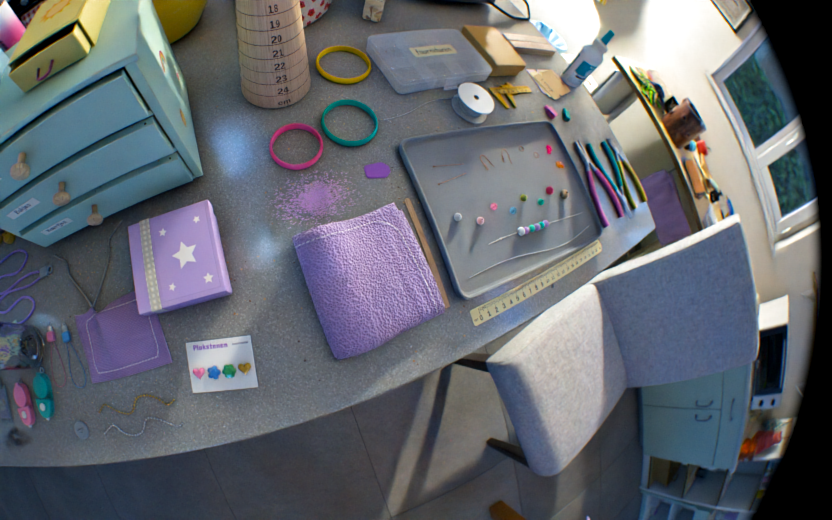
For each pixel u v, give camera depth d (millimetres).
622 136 1154
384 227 274
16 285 261
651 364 578
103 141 182
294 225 285
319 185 294
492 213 291
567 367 693
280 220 285
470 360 933
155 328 258
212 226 247
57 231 243
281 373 256
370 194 293
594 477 987
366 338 248
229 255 277
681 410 684
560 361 697
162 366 253
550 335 724
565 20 1134
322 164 299
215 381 251
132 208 284
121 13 139
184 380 251
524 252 283
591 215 298
